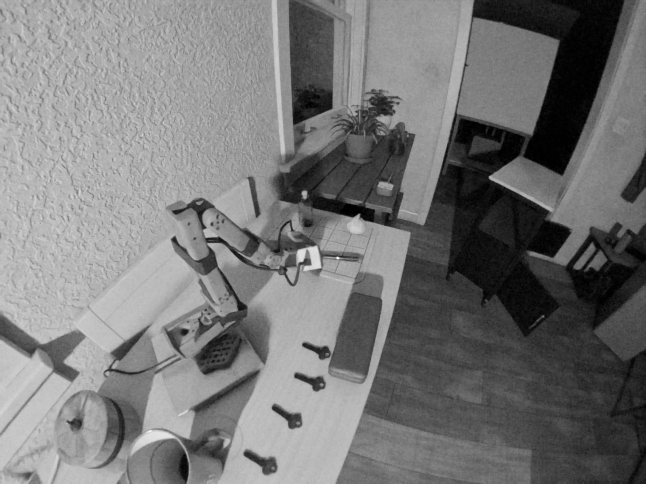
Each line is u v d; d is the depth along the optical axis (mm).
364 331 370
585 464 485
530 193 860
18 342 164
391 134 1384
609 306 980
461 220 1977
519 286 1024
